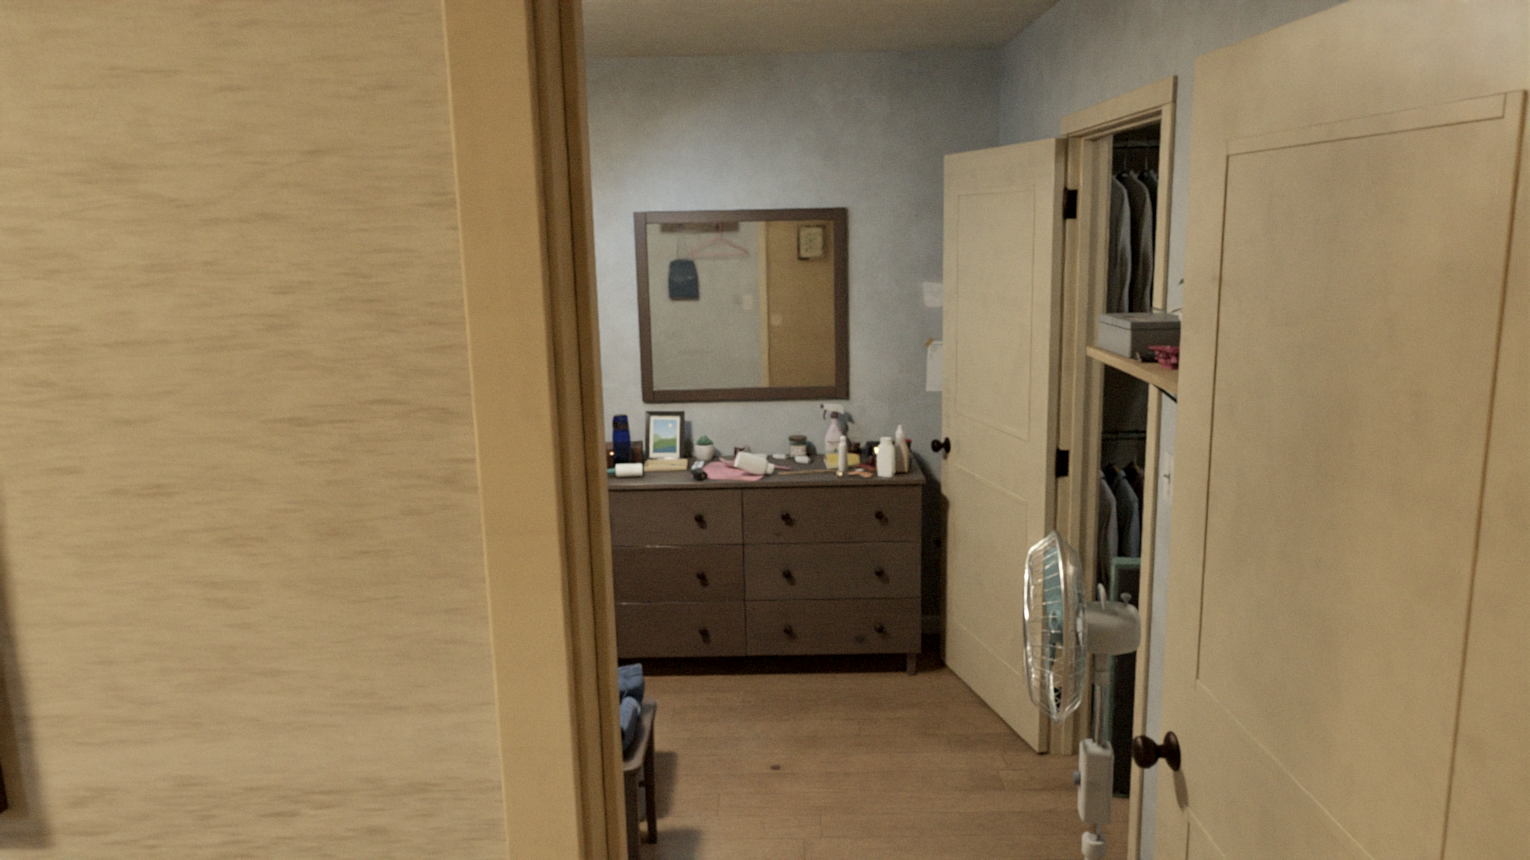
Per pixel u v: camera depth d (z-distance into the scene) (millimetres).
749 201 4353
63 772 800
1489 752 998
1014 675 3739
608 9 3297
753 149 4313
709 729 3858
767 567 4154
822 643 4213
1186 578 1694
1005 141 4176
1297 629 1348
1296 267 1328
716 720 3927
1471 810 1026
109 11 695
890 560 4145
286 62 700
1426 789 1094
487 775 797
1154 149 3875
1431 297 1066
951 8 3398
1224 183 1515
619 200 4356
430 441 748
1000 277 3640
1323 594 1284
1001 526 3765
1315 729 1311
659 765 3610
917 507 4103
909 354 4469
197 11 694
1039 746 3612
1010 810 3290
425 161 712
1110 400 4076
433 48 698
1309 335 1301
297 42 698
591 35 3743
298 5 693
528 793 786
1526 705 948
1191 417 1658
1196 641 1653
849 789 3432
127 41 698
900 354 4469
